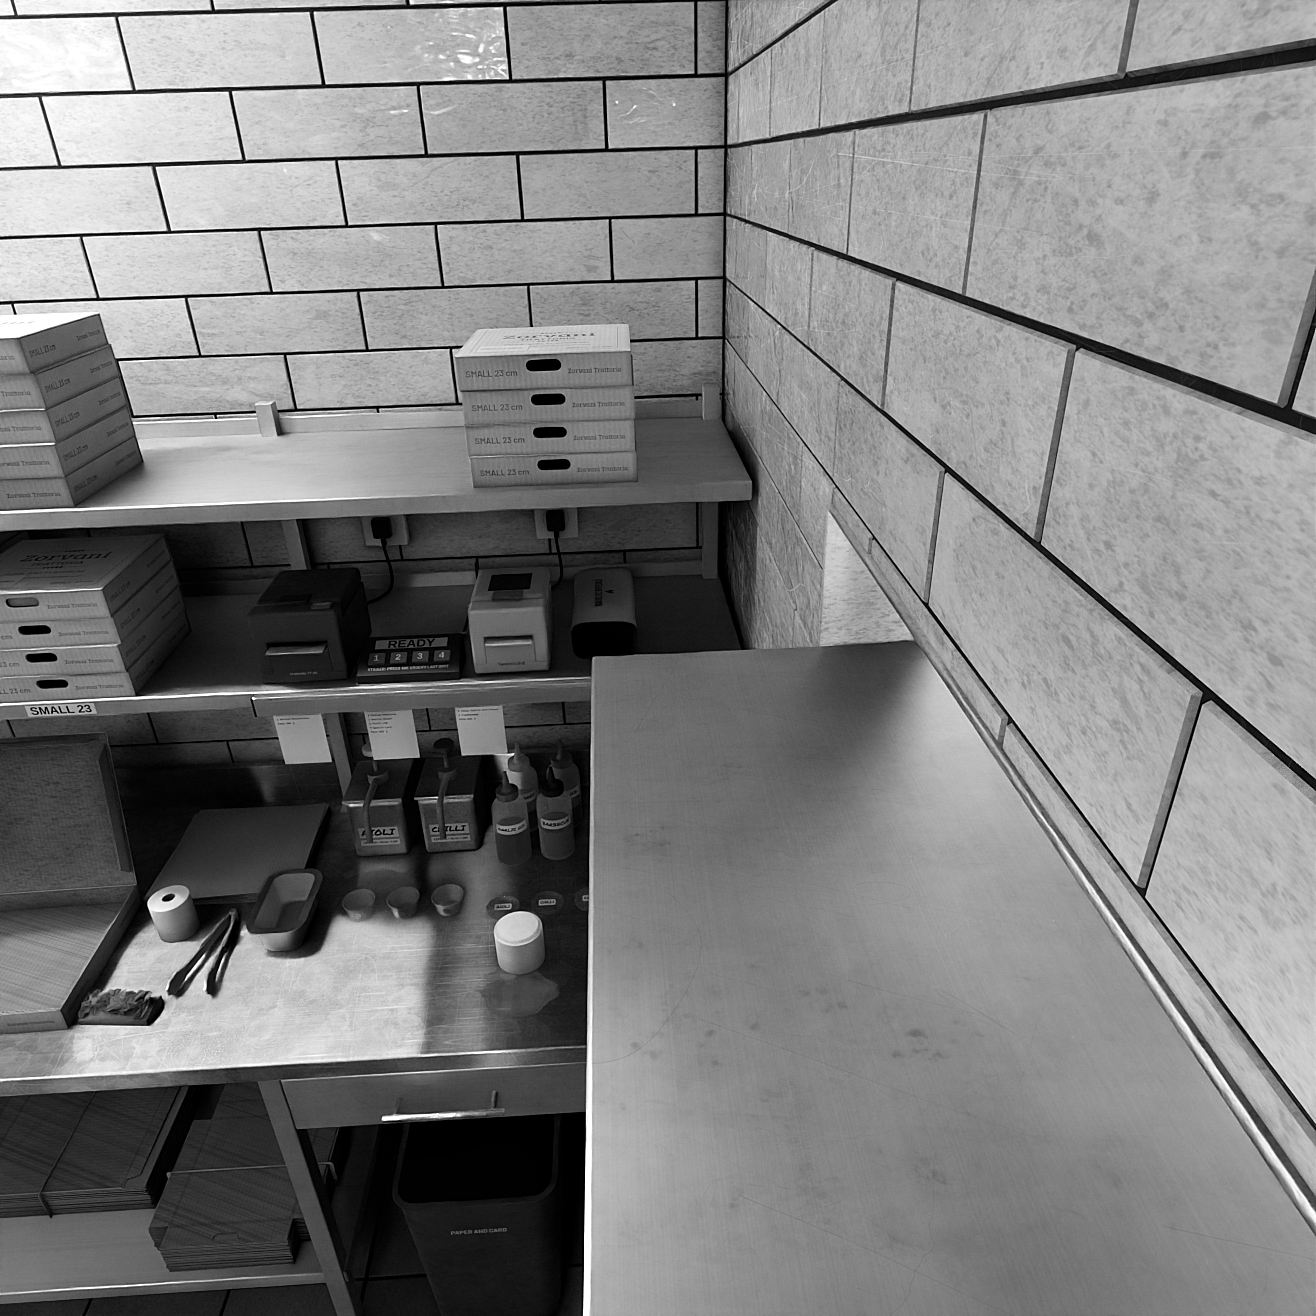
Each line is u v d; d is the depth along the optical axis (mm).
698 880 681
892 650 991
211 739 2091
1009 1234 452
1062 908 646
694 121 1565
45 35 1467
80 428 1398
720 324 1722
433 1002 1612
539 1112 1601
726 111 1564
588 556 1926
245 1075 1517
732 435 1684
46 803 1784
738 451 1614
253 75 1505
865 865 690
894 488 728
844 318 856
